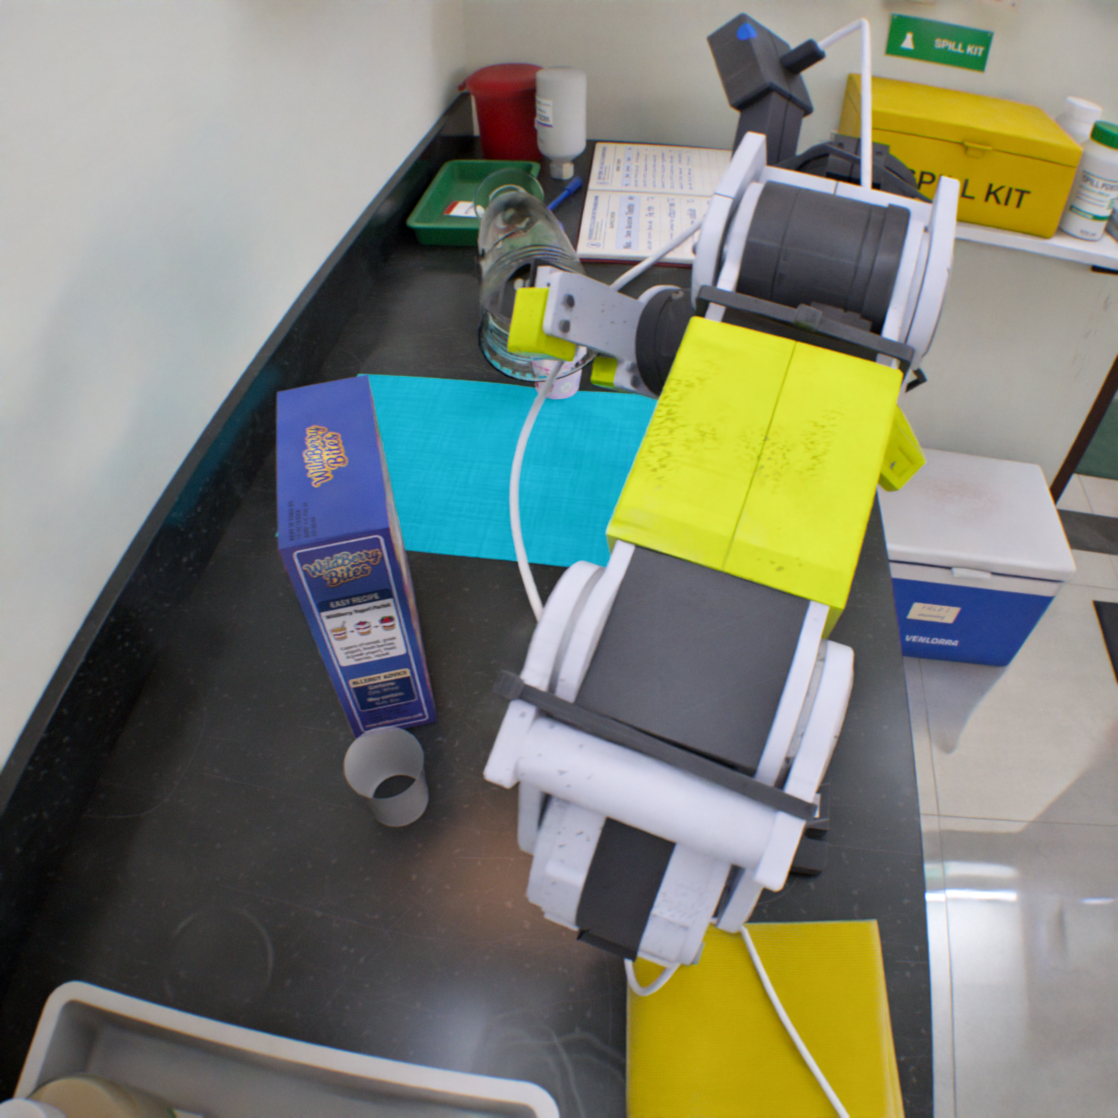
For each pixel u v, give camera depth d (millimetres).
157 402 589
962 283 1412
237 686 584
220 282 653
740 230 243
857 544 204
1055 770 1467
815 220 235
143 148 510
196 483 631
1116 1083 1063
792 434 218
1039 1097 1068
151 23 479
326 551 415
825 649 196
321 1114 390
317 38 733
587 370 835
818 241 234
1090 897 1287
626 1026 428
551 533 679
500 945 461
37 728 467
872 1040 409
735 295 235
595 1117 394
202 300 630
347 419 472
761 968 436
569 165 1159
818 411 219
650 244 1001
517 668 593
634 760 194
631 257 984
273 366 739
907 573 1469
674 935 226
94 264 486
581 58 1233
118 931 458
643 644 206
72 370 484
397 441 760
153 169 527
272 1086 399
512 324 350
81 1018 395
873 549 665
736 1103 393
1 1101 380
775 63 318
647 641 206
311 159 780
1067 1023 1142
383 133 961
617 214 1062
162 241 558
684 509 215
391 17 910
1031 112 1029
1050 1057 1108
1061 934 1248
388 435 766
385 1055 417
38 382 452
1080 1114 1039
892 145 1000
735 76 319
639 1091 396
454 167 1151
